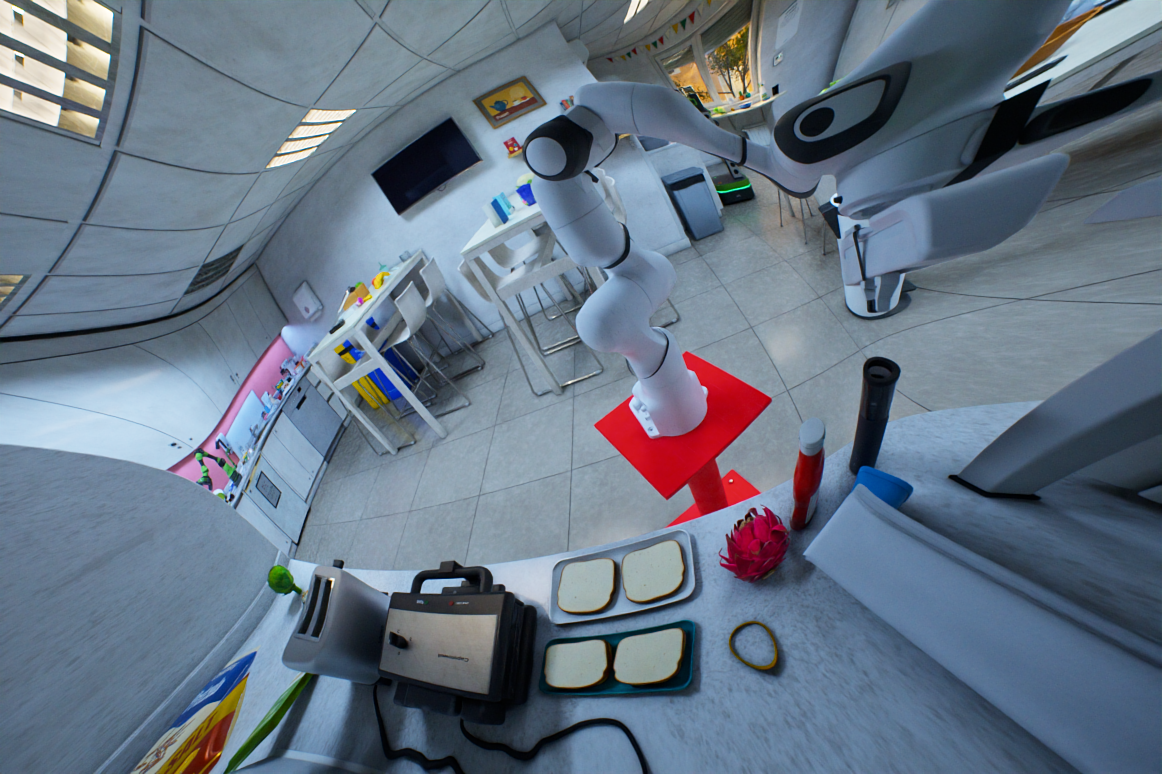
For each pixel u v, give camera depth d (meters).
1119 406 0.258
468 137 2.875
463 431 2.930
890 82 0.293
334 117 1.761
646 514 1.637
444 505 2.382
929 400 1.085
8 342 2.157
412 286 2.978
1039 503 0.337
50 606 0.707
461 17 1.501
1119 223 1.355
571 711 0.381
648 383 0.836
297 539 2.911
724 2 3.596
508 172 3.073
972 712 0.277
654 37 3.816
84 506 0.745
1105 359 1.033
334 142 2.262
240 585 0.877
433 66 1.936
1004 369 1.078
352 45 1.252
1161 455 0.303
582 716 0.369
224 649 0.812
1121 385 0.252
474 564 1.889
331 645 0.468
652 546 0.579
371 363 2.636
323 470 3.763
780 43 3.761
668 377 0.811
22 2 0.917
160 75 1.046
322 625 0.521
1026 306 1.215
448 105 2.655
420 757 0.415
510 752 0.368
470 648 0.466
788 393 1.646
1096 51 1.161
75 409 2.000
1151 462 0.308
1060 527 0.325
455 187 3.175
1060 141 0.290
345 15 1.141
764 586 0.409
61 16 0.939
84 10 0.959
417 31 1.407
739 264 2.692
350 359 3.860
